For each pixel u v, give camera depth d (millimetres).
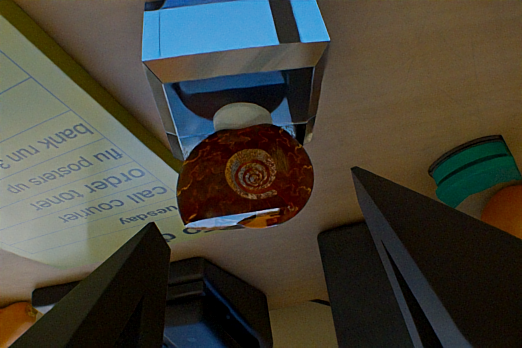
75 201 199
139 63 136
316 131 191
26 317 392
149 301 91
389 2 126
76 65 129
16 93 125
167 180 194
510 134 220
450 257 53
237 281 398
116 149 165
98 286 79
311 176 114
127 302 83
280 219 108
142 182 192
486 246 52
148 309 89
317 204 270
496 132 216
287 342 605
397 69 158
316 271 437
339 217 298
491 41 147
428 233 60
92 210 211
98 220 223
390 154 222
